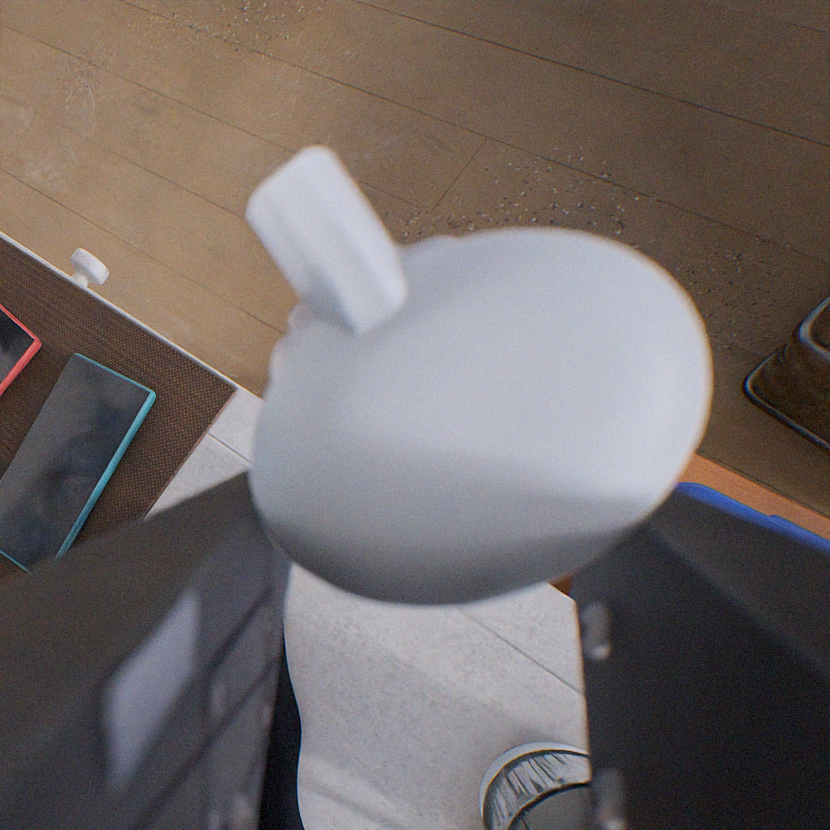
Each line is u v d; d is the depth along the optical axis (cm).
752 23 103.1
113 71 151.6
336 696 42.0
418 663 40.4
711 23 105.4
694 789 5.3
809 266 95.5
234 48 139.8
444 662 39.9
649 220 104.4
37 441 52.5
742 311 97.8
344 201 6.9
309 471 7.2
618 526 6.7
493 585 7.0
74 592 5.5
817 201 96.3
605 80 110.2
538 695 37.7
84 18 157.6
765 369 90.3
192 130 140.7
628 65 109.2
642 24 109.3
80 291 54.5
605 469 6.3
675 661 5.8
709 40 105.1
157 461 49.3
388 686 40.9
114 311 52.9
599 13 112.2
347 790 40.8
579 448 6.3
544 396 6.3
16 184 157.8
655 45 108.0
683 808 5.4
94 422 50.7
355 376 6.9
